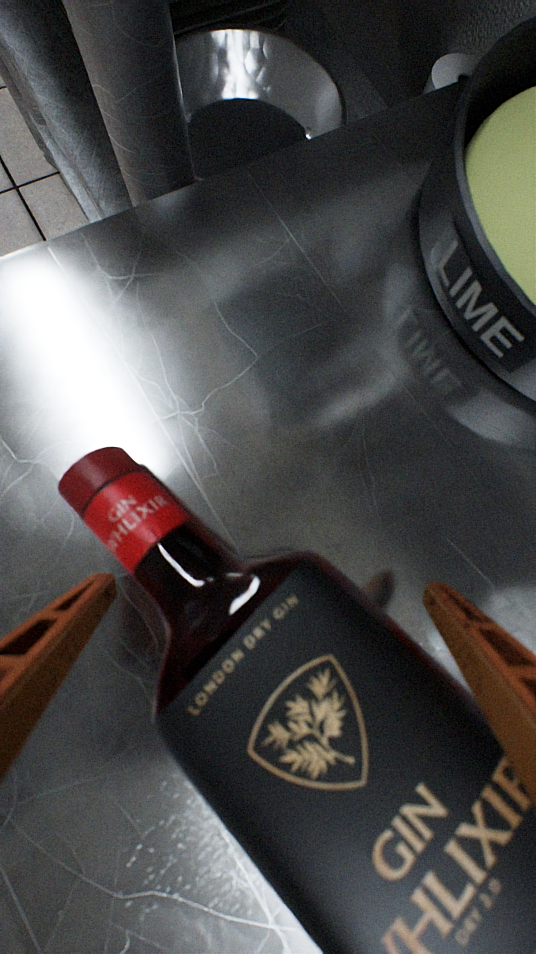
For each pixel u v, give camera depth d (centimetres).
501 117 12.6
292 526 11.0
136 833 9.3
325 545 11.0
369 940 6.0
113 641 10.0
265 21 38.2
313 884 6.2
